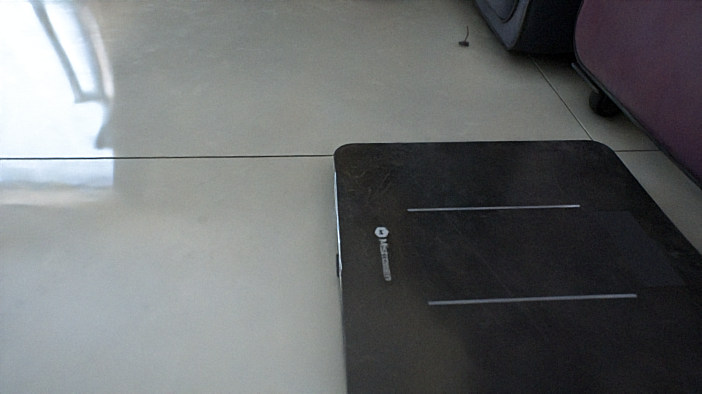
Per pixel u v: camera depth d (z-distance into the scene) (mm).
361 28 697
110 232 377
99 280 343
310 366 301
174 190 417
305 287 346
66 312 323
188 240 375
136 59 590
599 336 301
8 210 390
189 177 431
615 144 504
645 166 478
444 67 618
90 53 594
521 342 295
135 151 455
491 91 577
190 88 546
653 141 409
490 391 270
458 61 632
